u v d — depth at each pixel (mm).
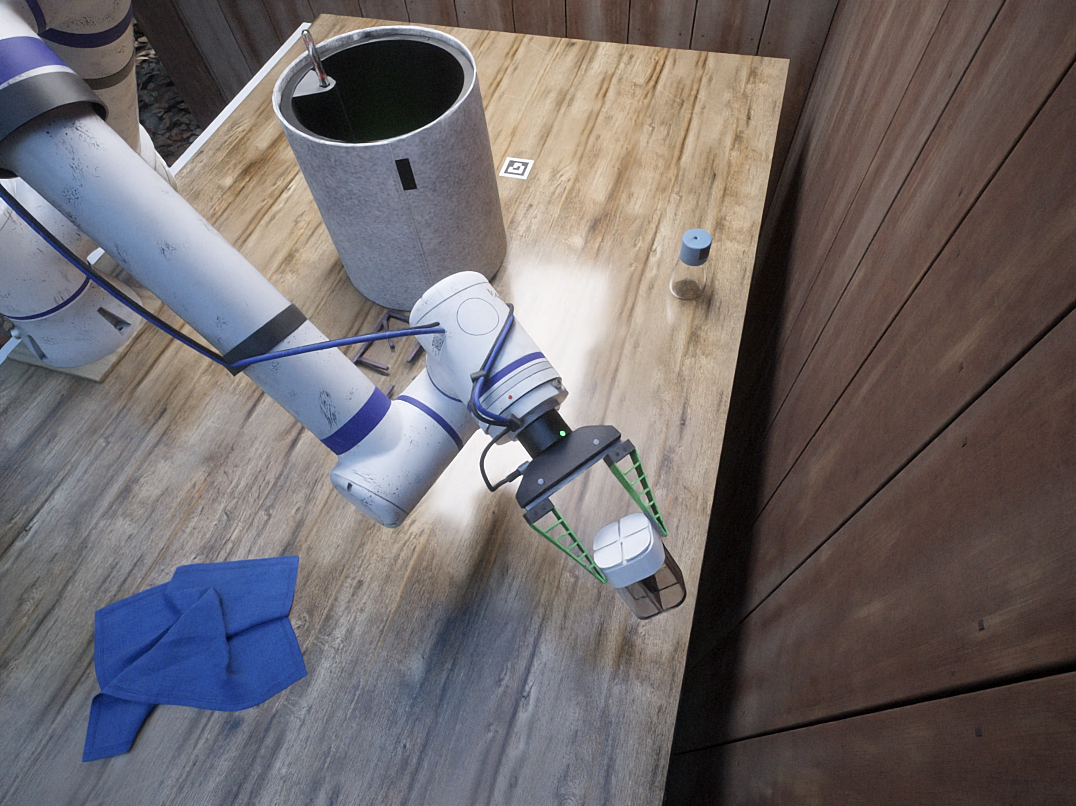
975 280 454
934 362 491
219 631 838
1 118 487
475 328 605
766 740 716
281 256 1241
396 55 1025
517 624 831
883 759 425
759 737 751
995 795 305
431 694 792
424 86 1061
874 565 517
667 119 1392
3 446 1042
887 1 1008
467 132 920
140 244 548
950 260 507
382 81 1059
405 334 560
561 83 1495
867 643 496
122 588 896
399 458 664
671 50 1536
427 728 772
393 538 908
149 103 3103
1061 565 296
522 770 741
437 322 609
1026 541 325
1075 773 259
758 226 1195
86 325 1074
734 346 1049
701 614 1531
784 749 643
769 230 2033
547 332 1092
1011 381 375
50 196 531
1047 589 301
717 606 1306
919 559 440
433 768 749
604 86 1476
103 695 815
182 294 570
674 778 1363
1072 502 298
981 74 536
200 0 2192
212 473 987
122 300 560
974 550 372
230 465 992
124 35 656
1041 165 400
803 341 1030
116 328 1132
